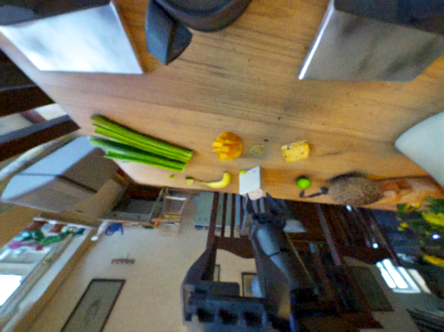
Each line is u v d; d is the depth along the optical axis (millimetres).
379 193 376
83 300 1428
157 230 2048
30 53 193
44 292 1339
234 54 193
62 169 929
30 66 221
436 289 4386
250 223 266
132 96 257
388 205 710
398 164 398
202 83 230
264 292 124
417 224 265
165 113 286
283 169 455
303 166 433
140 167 493
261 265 131
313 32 170
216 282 113
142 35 181
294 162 416
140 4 157
